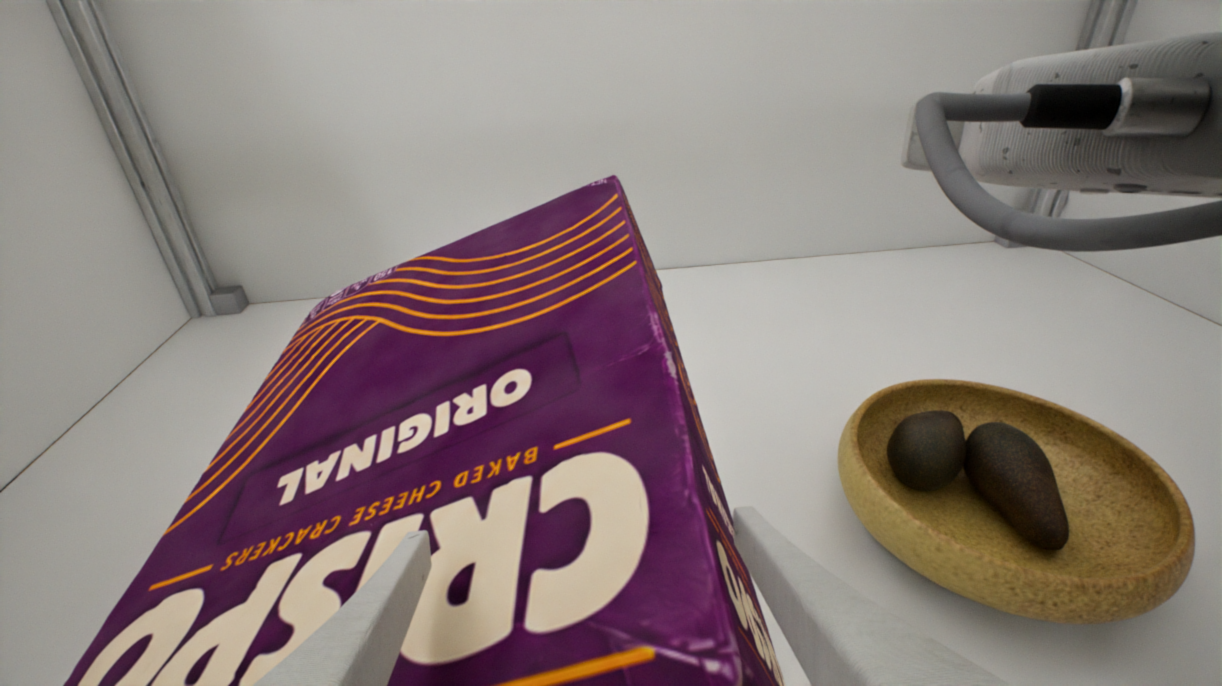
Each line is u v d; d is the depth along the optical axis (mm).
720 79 894
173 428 704
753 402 691
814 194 1001
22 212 677
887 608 454
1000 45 907
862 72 908
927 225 1050
